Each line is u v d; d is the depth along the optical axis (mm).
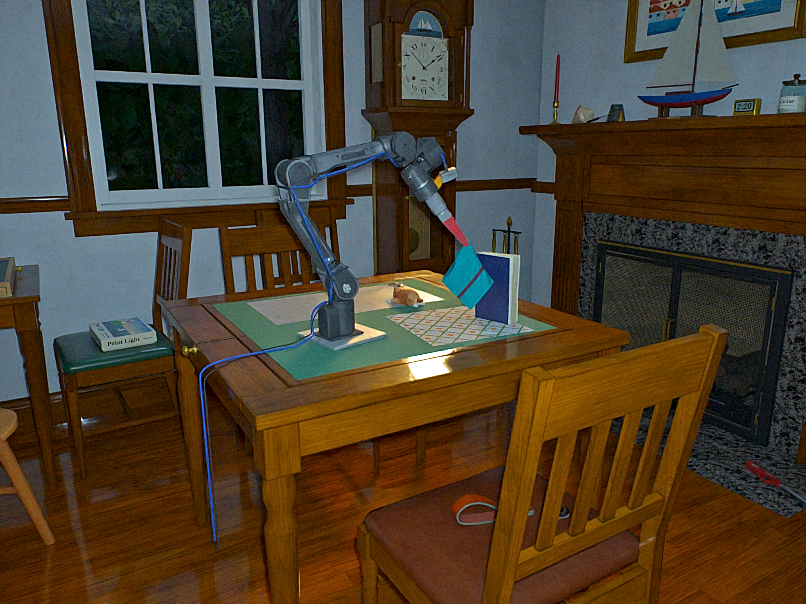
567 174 3241
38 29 2458
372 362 1330
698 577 1773
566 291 3384
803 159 2263
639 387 936
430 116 3097
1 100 2445
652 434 1024
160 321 2759
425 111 3055
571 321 1632
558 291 3439
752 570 1801
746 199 2466
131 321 2577
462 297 1576
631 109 2919
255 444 1150
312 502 2159
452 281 1580
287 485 1150
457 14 3075
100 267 2752
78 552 1898
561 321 1633
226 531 1998
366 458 2462
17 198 2524
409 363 1322
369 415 1216
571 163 3216
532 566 969
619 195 3011
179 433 2687
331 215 3170
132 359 2334
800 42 2251
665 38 2693
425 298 1886
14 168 2514
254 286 2389
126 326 2505
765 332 2445
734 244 2550
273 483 1141
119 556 1878
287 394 1159
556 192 3336
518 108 3737
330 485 2267
